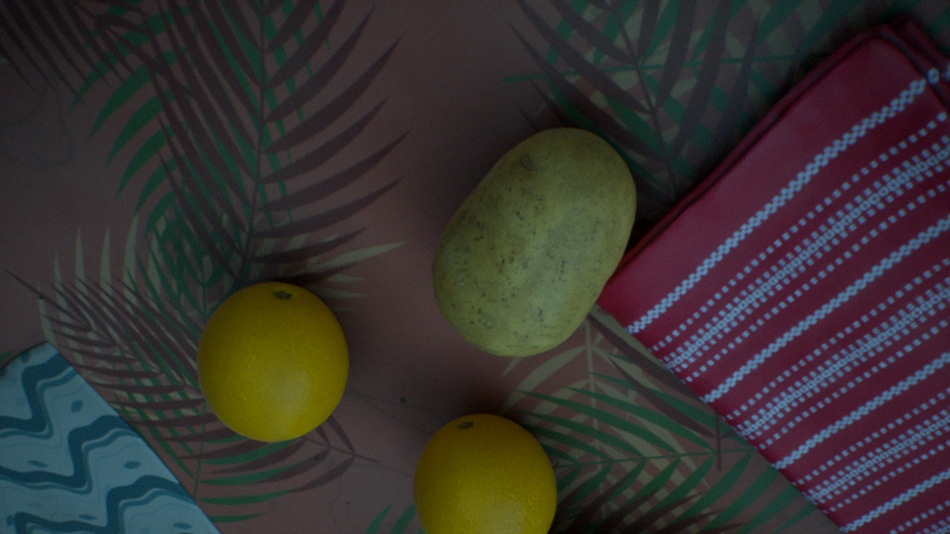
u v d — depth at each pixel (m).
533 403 0.494
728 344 0.418
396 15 0.383
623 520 0.528
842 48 0.321
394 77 0.401
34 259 0.543
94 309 0.554
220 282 0.508
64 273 0.542
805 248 0.380
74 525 0.715
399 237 0.453
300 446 0.575
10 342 0.599
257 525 0.642
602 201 0.353
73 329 0.571
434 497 0.463
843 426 0.429
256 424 0.460
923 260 0.369
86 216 0.508
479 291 0.372
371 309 0.487
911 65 0.317
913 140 0.336
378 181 0.436
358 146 0.428
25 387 0.622
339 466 0.575
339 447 0.564
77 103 0.462
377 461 0.561
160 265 0.514
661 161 0.388
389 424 0.538
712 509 0.502
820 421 0.432
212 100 0.437
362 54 0.399
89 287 0.543
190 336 0.543
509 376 0.487
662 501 0.510
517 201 0.354
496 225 0.360
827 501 0.458
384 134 0.420
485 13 0.371
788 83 0.353
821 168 0.357
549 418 0.497
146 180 0.479
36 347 0.591
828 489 0.452
